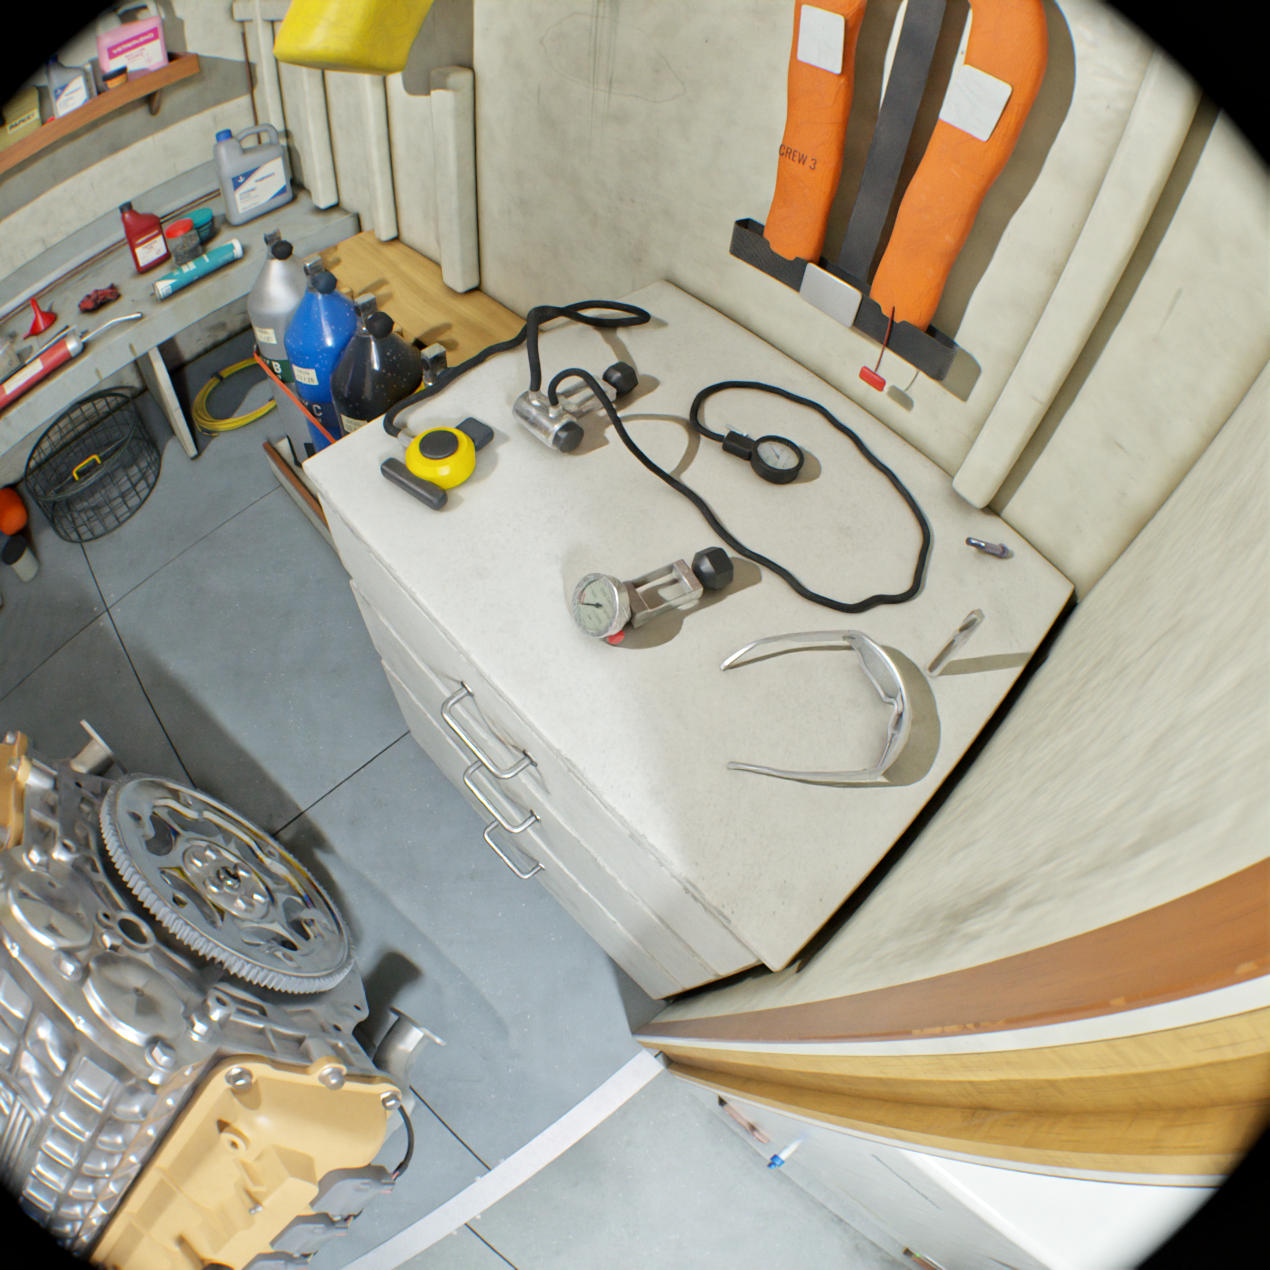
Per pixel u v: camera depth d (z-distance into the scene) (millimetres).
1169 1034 118
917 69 481
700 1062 936
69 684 1505
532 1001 1276
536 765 724
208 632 1612
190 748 1464
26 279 1386
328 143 1392
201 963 741
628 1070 1217
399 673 1067
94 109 994
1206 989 102
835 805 612
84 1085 482
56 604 1616
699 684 662
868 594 726
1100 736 329
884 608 719
